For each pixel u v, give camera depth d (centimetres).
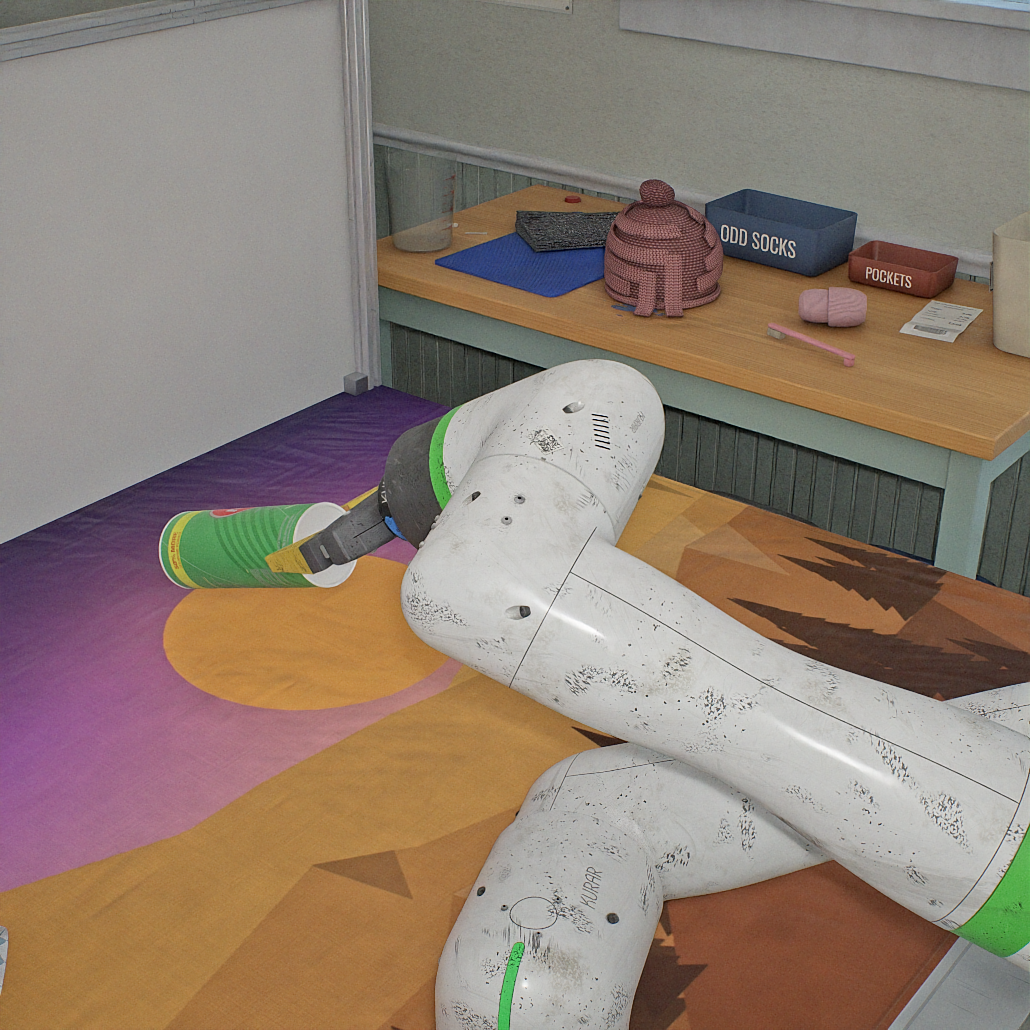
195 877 149.7
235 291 228.2
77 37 191.1
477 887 113.4
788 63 261.2
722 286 248.4
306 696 176.8
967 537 207.9
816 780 90.0
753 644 92.7
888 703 91.5
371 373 252.7
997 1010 202.4
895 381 214.5
